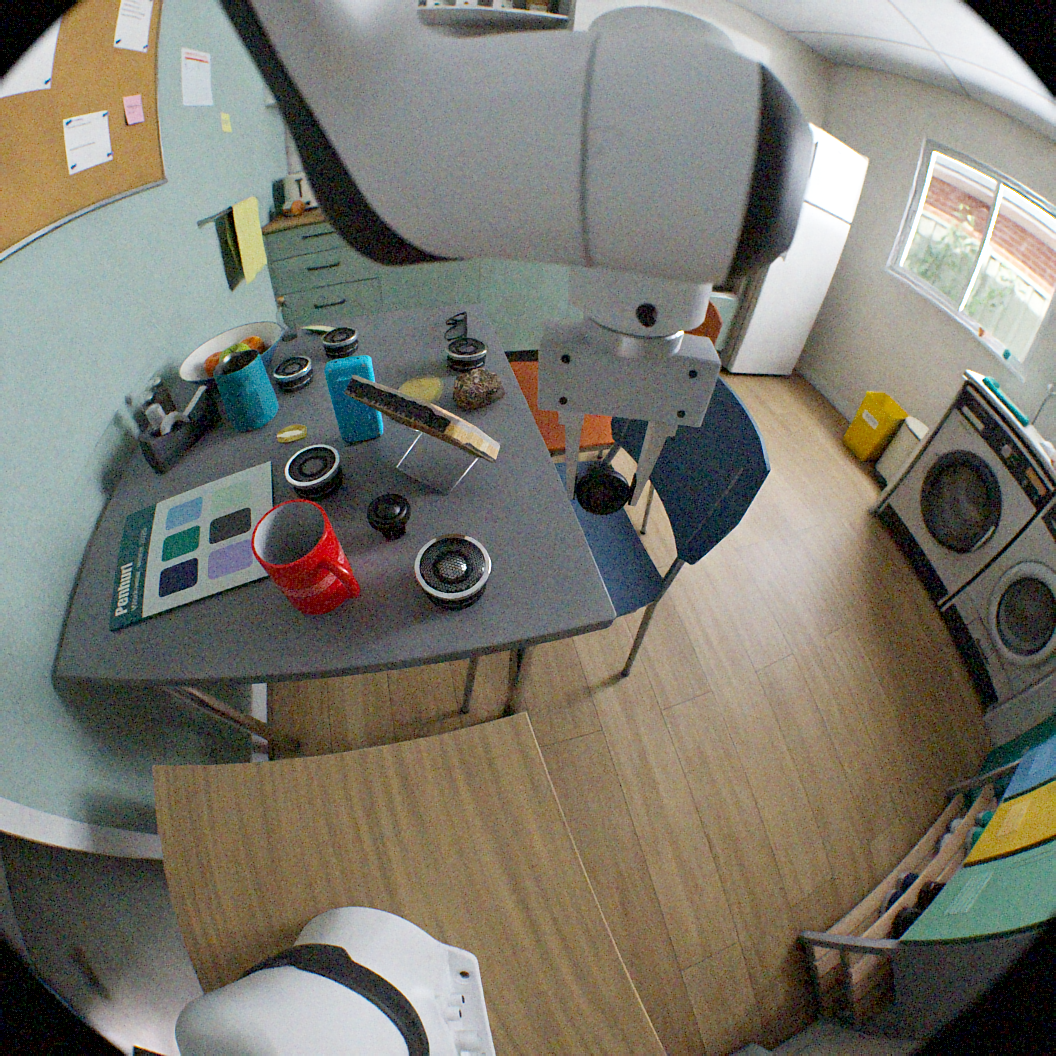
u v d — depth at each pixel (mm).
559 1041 132
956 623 1103
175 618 356
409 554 445
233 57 506
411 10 58
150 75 234
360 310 1570
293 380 625
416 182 96
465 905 233
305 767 298
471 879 250
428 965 163
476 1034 119
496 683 1060
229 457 529
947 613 1161
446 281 1578
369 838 265
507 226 108
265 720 900
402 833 272
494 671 1082
